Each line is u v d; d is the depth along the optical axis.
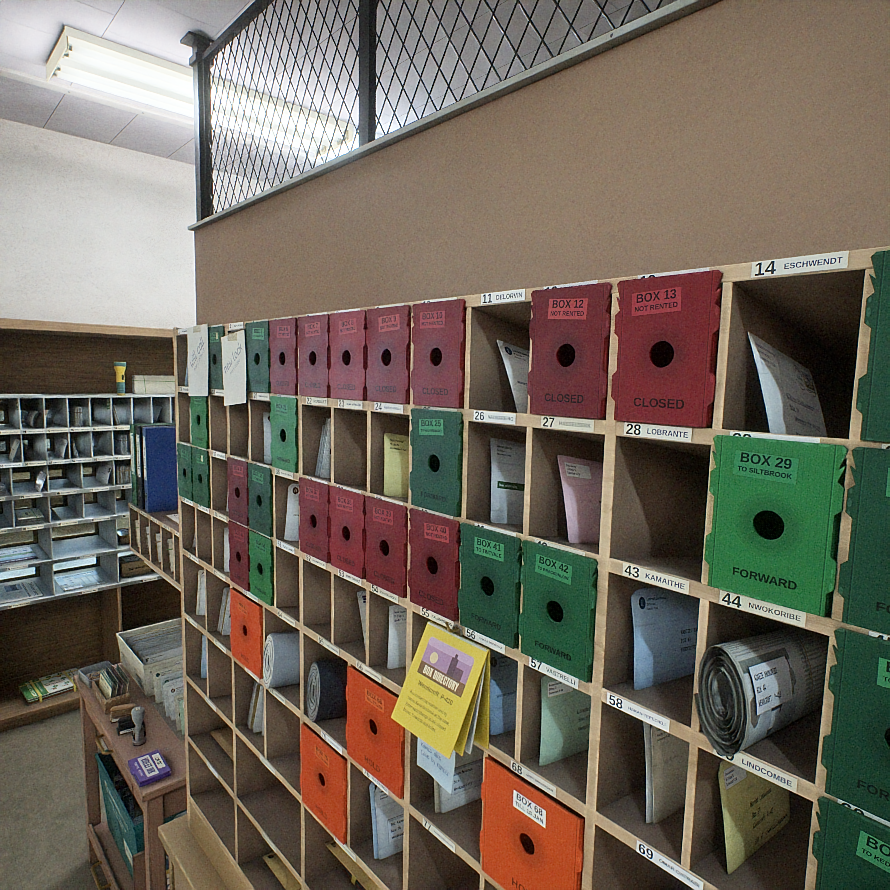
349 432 0.953
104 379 3.516
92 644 3.611
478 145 1.213
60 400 3.179
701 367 0.497
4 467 2.917
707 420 0.499
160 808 1.634
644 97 0.946
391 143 1.413
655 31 0.927
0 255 3.053
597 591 0.591
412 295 1.393
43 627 3.432
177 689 1.939
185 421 1.452
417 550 0.789
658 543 0.642
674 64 0.908
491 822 0.716
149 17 2.111
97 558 3.589
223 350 1.204
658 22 0.912
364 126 1.521
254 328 1.101
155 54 2.358
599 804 0.613
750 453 0.473
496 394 0.740
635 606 0.612
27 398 3.281
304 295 1.753
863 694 0.426
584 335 0.579
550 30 2.137
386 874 0.927
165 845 1.532
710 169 0.878
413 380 0.774
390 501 0.832
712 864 0.553
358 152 1.481
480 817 0.840
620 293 0.548
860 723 0.429
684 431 0.515
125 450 3.292
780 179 0.811
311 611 1.052
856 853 0.435
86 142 3.250
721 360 0.490
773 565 0.465
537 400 0.626
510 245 1.167
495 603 0.690
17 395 3.043
